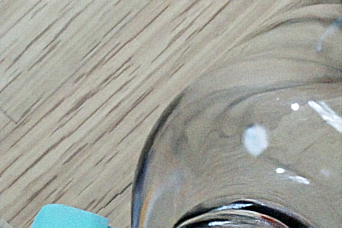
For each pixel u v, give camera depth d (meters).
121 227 0.230
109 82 0.217
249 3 0.226
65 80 0.213
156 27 0.218
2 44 0.204
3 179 0.214
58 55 0.210
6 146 0.212
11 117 0.210
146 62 0.220
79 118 0.217
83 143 0.219
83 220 0.093
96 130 0.220
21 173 0.215
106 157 0.223
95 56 0.214
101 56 0.215
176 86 0.225
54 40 0.209
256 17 0.228
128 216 0.230
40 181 0.218
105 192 0.226
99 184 0.224
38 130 0.214
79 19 0.210
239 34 0.228
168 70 0.223
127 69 0.218
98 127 0.220
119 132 0.222
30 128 0.213
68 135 0.217
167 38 0.220
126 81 0.219
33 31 0.206
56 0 0.206
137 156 0.226
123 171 0.226
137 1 0.214
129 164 0.226
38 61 0.209
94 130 0.219
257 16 0.228
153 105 0.224
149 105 0.223
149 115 0.224
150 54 0.219
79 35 0.211
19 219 0.218
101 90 0.217
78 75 0.214
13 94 0.209
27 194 0.217
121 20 0.214
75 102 0.215
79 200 0.223
